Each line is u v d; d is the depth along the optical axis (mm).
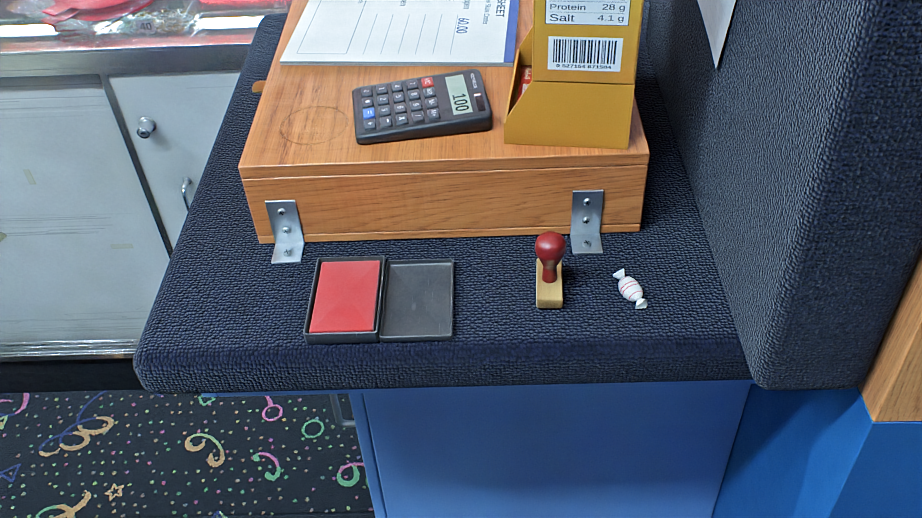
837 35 548
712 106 852
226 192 1008
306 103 944
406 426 1142
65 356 2026
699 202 915
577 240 911
